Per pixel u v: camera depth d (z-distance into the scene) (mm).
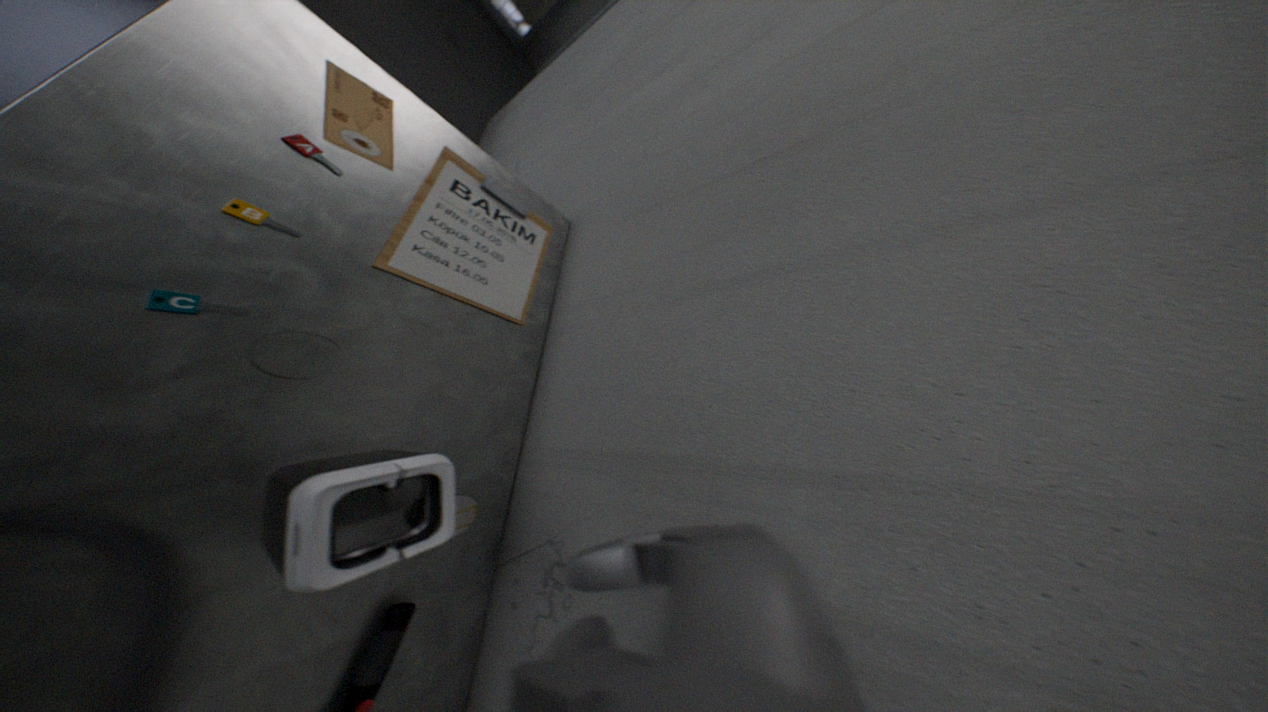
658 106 700
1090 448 205
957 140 323
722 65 620
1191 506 178
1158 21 270
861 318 310
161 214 262
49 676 198
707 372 381
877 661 221
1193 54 250
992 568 209
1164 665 166
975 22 361
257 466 281
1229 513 172
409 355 397
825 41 485
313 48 368
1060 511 202
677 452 363
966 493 228
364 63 411
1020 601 198
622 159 699
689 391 384
